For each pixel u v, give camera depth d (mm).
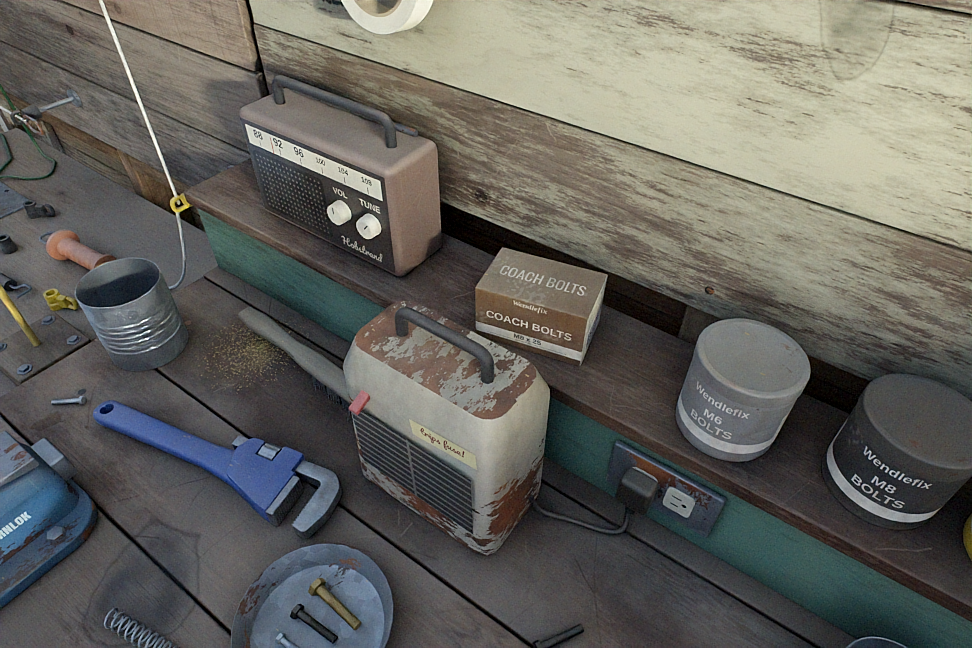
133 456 745
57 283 1153
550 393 651
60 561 652
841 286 540
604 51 546
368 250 759
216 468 708
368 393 599
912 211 474
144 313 790
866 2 419
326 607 618
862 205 493
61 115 1342
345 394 769
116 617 595
